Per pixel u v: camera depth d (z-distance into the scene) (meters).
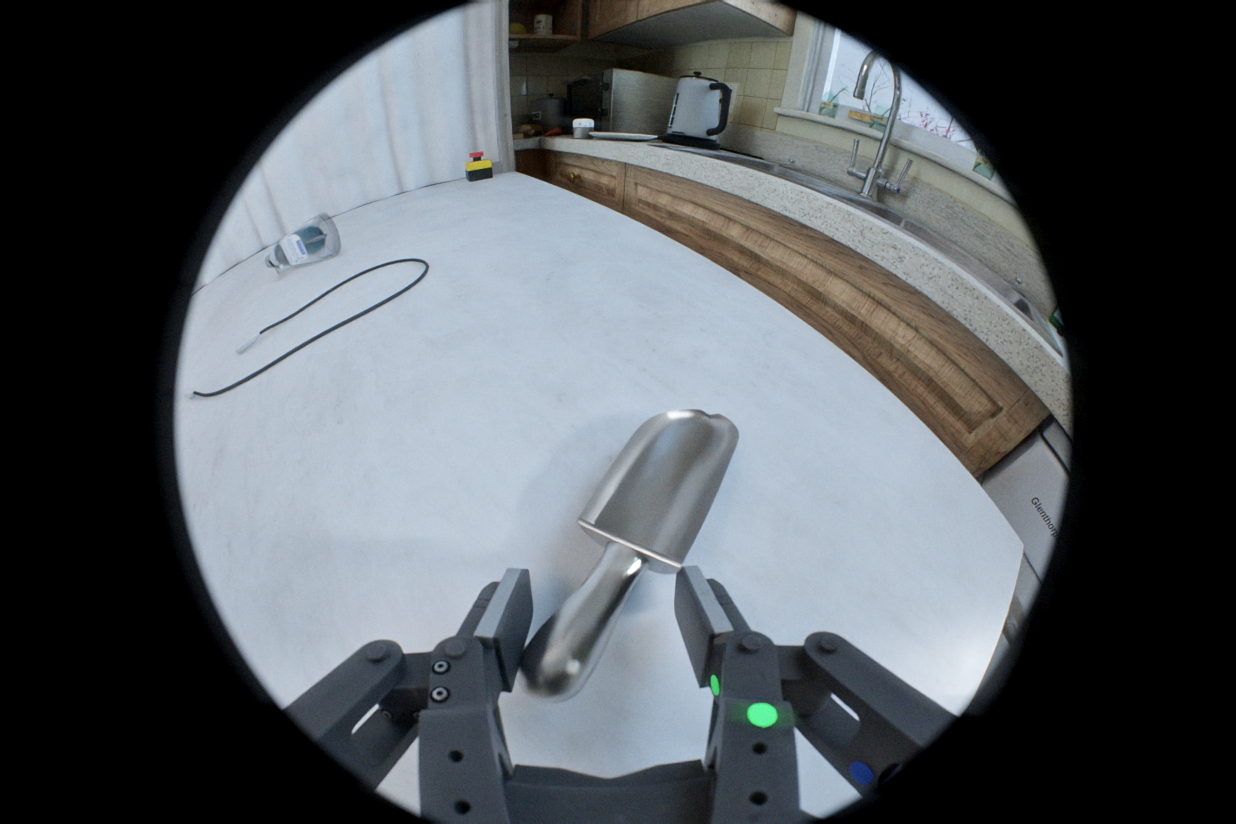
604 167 0.676
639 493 0.138
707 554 0.125
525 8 0.680
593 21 0.682
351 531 0.116
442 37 0.390
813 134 0.636
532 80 1.019
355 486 0.130
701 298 0.262
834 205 0.273
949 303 0.208
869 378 0.211
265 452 0.134
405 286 0.264
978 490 0.146
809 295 0.390
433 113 0.559
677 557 0.109
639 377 0.191
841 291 0.341
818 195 0.296
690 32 0.618
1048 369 0.131
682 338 0.220
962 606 0.099
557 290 0.257
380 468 0.139
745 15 0.409
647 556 0.103
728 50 0.648
